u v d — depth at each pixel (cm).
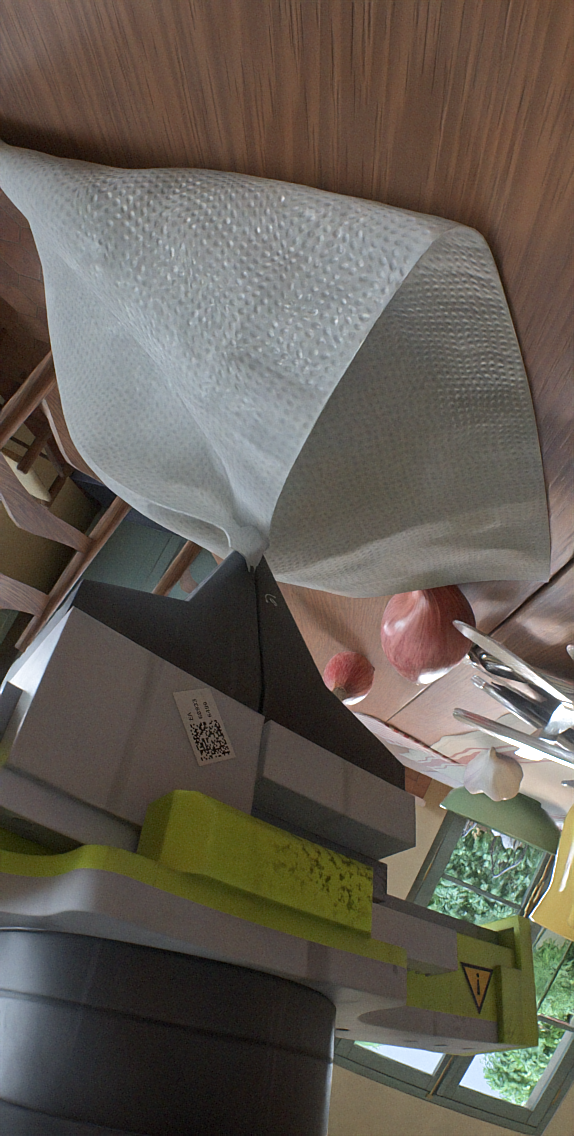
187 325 11.8
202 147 11.8
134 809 8.2
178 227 11.0
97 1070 5.7
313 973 7.3
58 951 6.8
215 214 10.8
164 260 11.3
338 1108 280.1
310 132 10.4
